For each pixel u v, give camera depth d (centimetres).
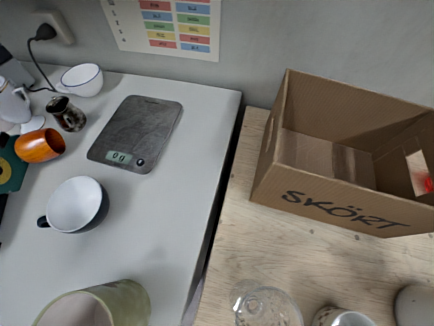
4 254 28.7
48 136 38.4
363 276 32.2
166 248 30.8
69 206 31.8
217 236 35.8
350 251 34.5
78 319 21.9
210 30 38.1
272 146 27.8
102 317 25.1
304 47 36.5
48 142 39.1
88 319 23.7
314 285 31.6
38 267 28.1
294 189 28.1
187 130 43.7
